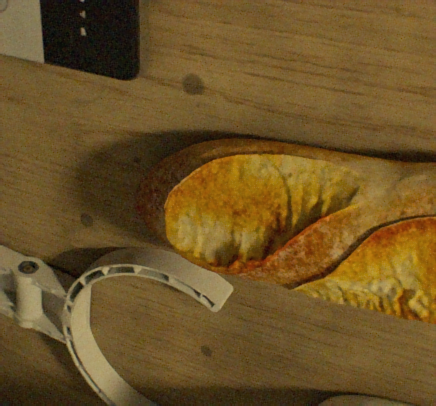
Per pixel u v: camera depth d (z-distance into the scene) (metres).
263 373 0.449
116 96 0.394
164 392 0.498
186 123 0.383
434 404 0.404
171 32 0.360
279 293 0.412
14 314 0.494
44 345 0.529
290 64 0.342
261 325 0.430
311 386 0.437
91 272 0.442
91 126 0.411
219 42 0.352
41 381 0.554
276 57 0.343
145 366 0.492
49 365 0.539
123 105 0.395
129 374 0.504
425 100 0.323
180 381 0.485
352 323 0.401
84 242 0.459
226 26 0.346
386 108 0.333
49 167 0.440
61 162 0.434
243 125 0.369
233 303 0.431
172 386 0.491
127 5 0.346
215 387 0.473
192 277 0.416
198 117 0.378
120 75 0.368
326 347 0.417
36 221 0.468
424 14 0.305
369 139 0.344
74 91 0.404
